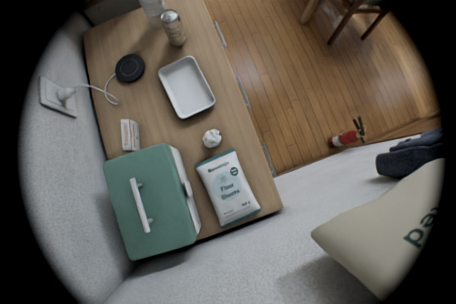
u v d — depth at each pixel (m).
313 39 1.515
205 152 0.525
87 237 0.351
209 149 0.526
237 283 0.271
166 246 0.382
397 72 1.525
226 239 0.477
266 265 0.293
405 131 1.199
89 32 0.549
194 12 0.568
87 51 0.542
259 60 1.473
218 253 0.407
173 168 0.403
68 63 0.457
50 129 0.342
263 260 0.312
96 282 0.321
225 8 1.512
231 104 0.541
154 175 0.396
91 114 0.518
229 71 0.551
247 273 0.289
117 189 0.390
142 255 0.378
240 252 0.375
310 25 1.528
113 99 0.530
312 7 1.330
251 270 0.294
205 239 0.534
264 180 0.524
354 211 0.203
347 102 1.469
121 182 0.392
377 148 0.920
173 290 0.305
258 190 0.520
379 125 1.462
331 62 1.499
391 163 0.415
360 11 1.155
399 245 0.119
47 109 0.345
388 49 1.547
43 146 0.312
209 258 0.396
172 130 0.527
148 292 0.320
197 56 0.552
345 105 1.466
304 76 1.475
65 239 0.294
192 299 0.263
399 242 0.121
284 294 0.212
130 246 0.379
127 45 0.548
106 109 0.526
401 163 0.386
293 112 1.441
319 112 1.450
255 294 0.231
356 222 0.175
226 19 1.501
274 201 0.519
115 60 0.542
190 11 0.567
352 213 0.199
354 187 0.498
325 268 0.231
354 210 0.206
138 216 0.386
